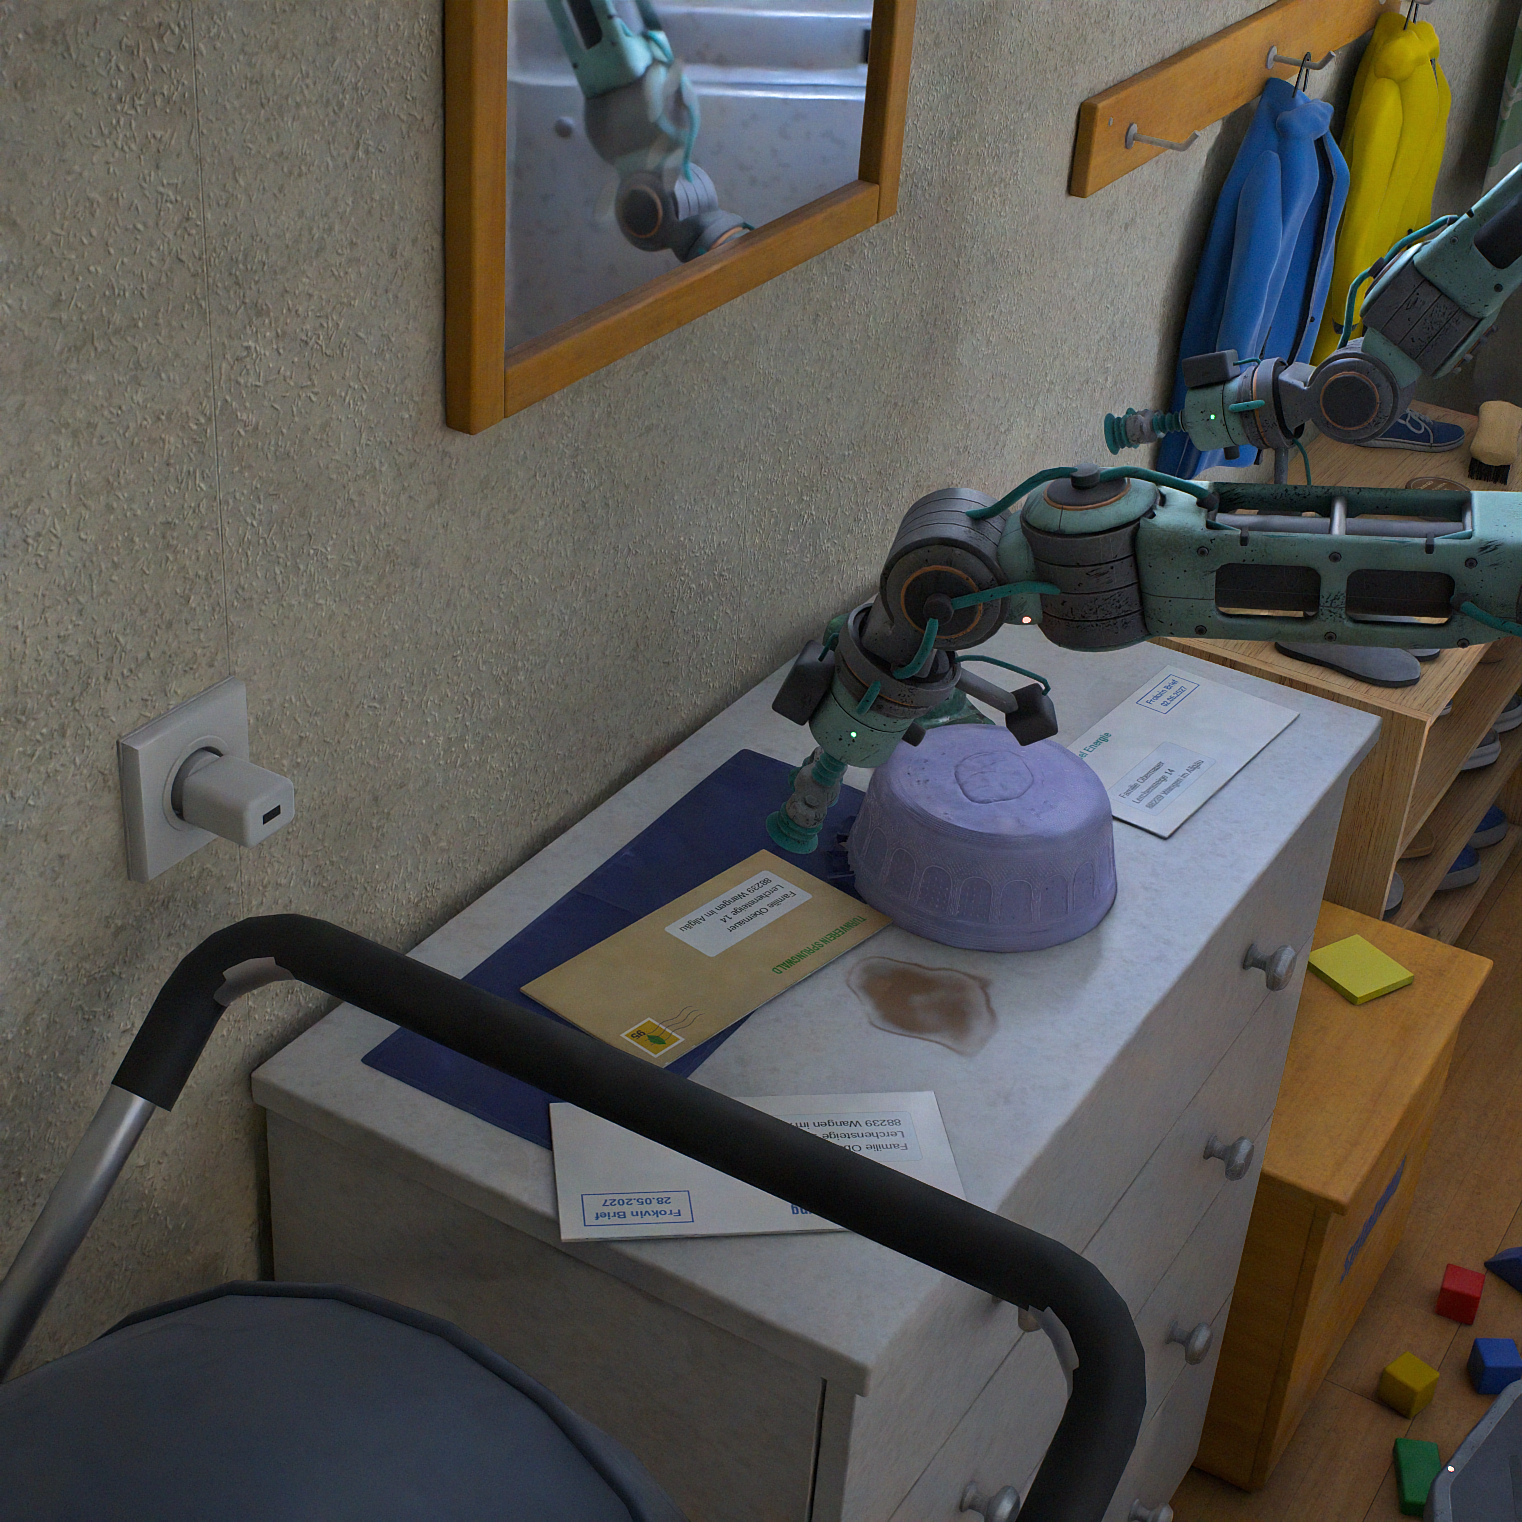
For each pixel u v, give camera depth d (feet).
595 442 4.911
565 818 5.311
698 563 5.474
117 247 3.551
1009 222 6.398
